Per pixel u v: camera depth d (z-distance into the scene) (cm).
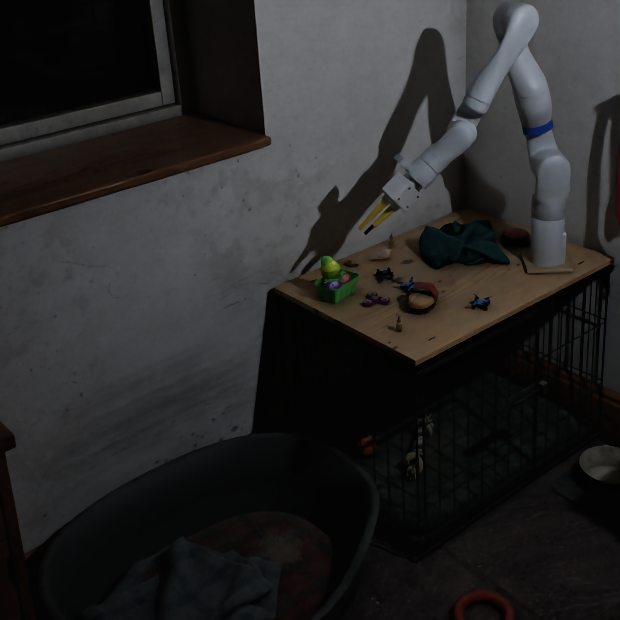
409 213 311.5
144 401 262.8
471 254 284.8
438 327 253.6
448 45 302.0
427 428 301.5
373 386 320.0
